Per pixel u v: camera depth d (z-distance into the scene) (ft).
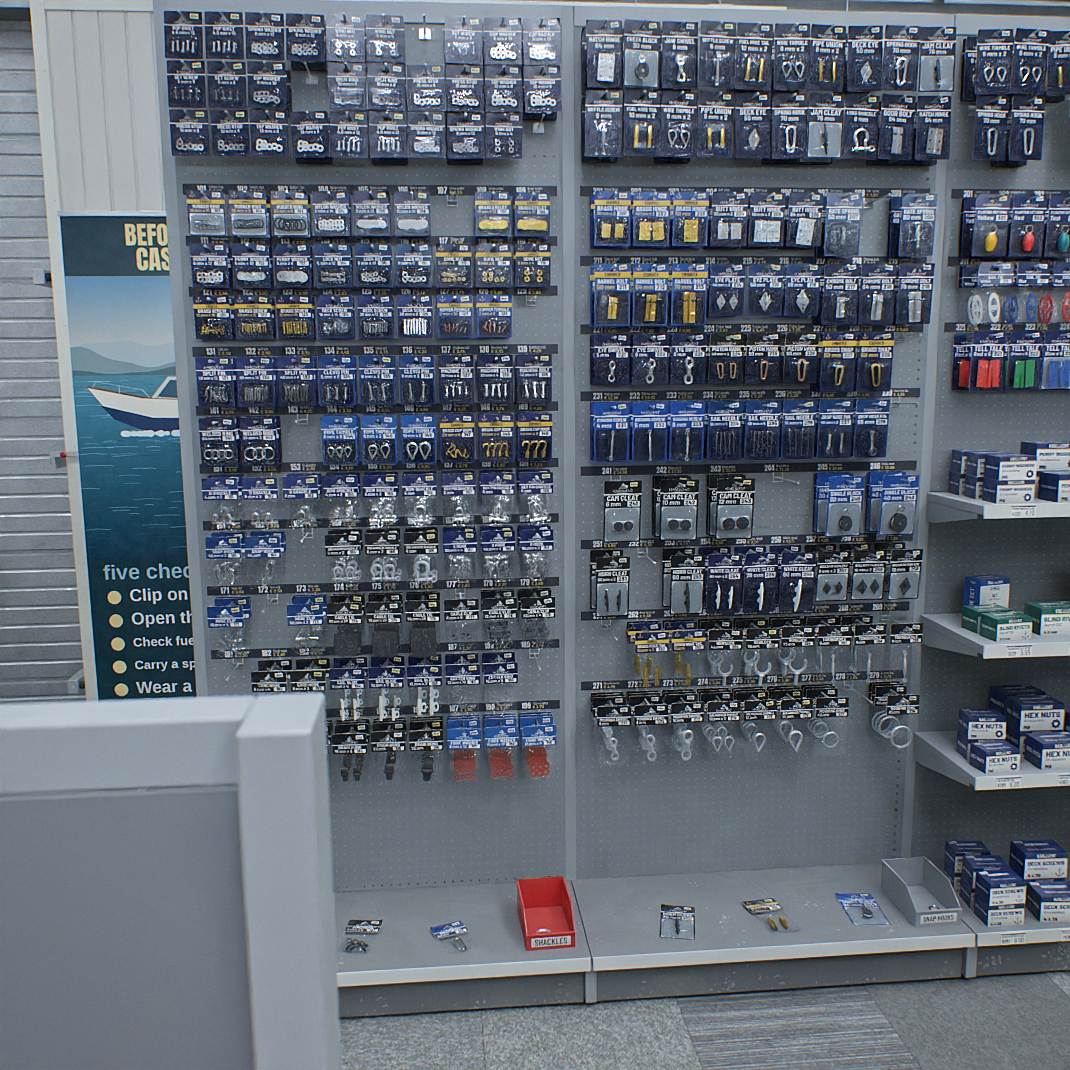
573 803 9.411
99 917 1.385
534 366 8.464
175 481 12.468
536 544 8.646
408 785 9.237
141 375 12.235
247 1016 1.428
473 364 8.403
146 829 1.372
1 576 15.024
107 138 13.438
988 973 8.705
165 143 8.200
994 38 8.362
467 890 9.338
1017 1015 8.221
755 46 8.189
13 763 1.355
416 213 8.233
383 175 8.389
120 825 1.368
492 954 8.305
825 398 9.024
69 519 14.984
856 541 9.253
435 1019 8.252
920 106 8.378
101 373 12.190
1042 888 8.799
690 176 8.615
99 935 1.389
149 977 1.405
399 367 8.363
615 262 8.665
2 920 1.374
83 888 1.377
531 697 9.212
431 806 9.289
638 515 8.681
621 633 9.194
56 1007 1.400
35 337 14.543
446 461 8.530
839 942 8.408
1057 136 8.844
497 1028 8.131
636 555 9.092
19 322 14.490
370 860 9.317
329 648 8.966
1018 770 8.643
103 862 1.374
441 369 8.393
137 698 12.846
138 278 12.058
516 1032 8.079
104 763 1.366
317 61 7.912
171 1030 1.421
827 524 8.838
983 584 9.007
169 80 7.834
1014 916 8.642
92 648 14.431
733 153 8.617
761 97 8.272
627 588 8.778
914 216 8.555
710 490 8.945
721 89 8.526
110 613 12.648
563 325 8.716
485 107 8.283
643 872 9.583
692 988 8.471
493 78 8.039
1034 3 8.847
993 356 8.738
